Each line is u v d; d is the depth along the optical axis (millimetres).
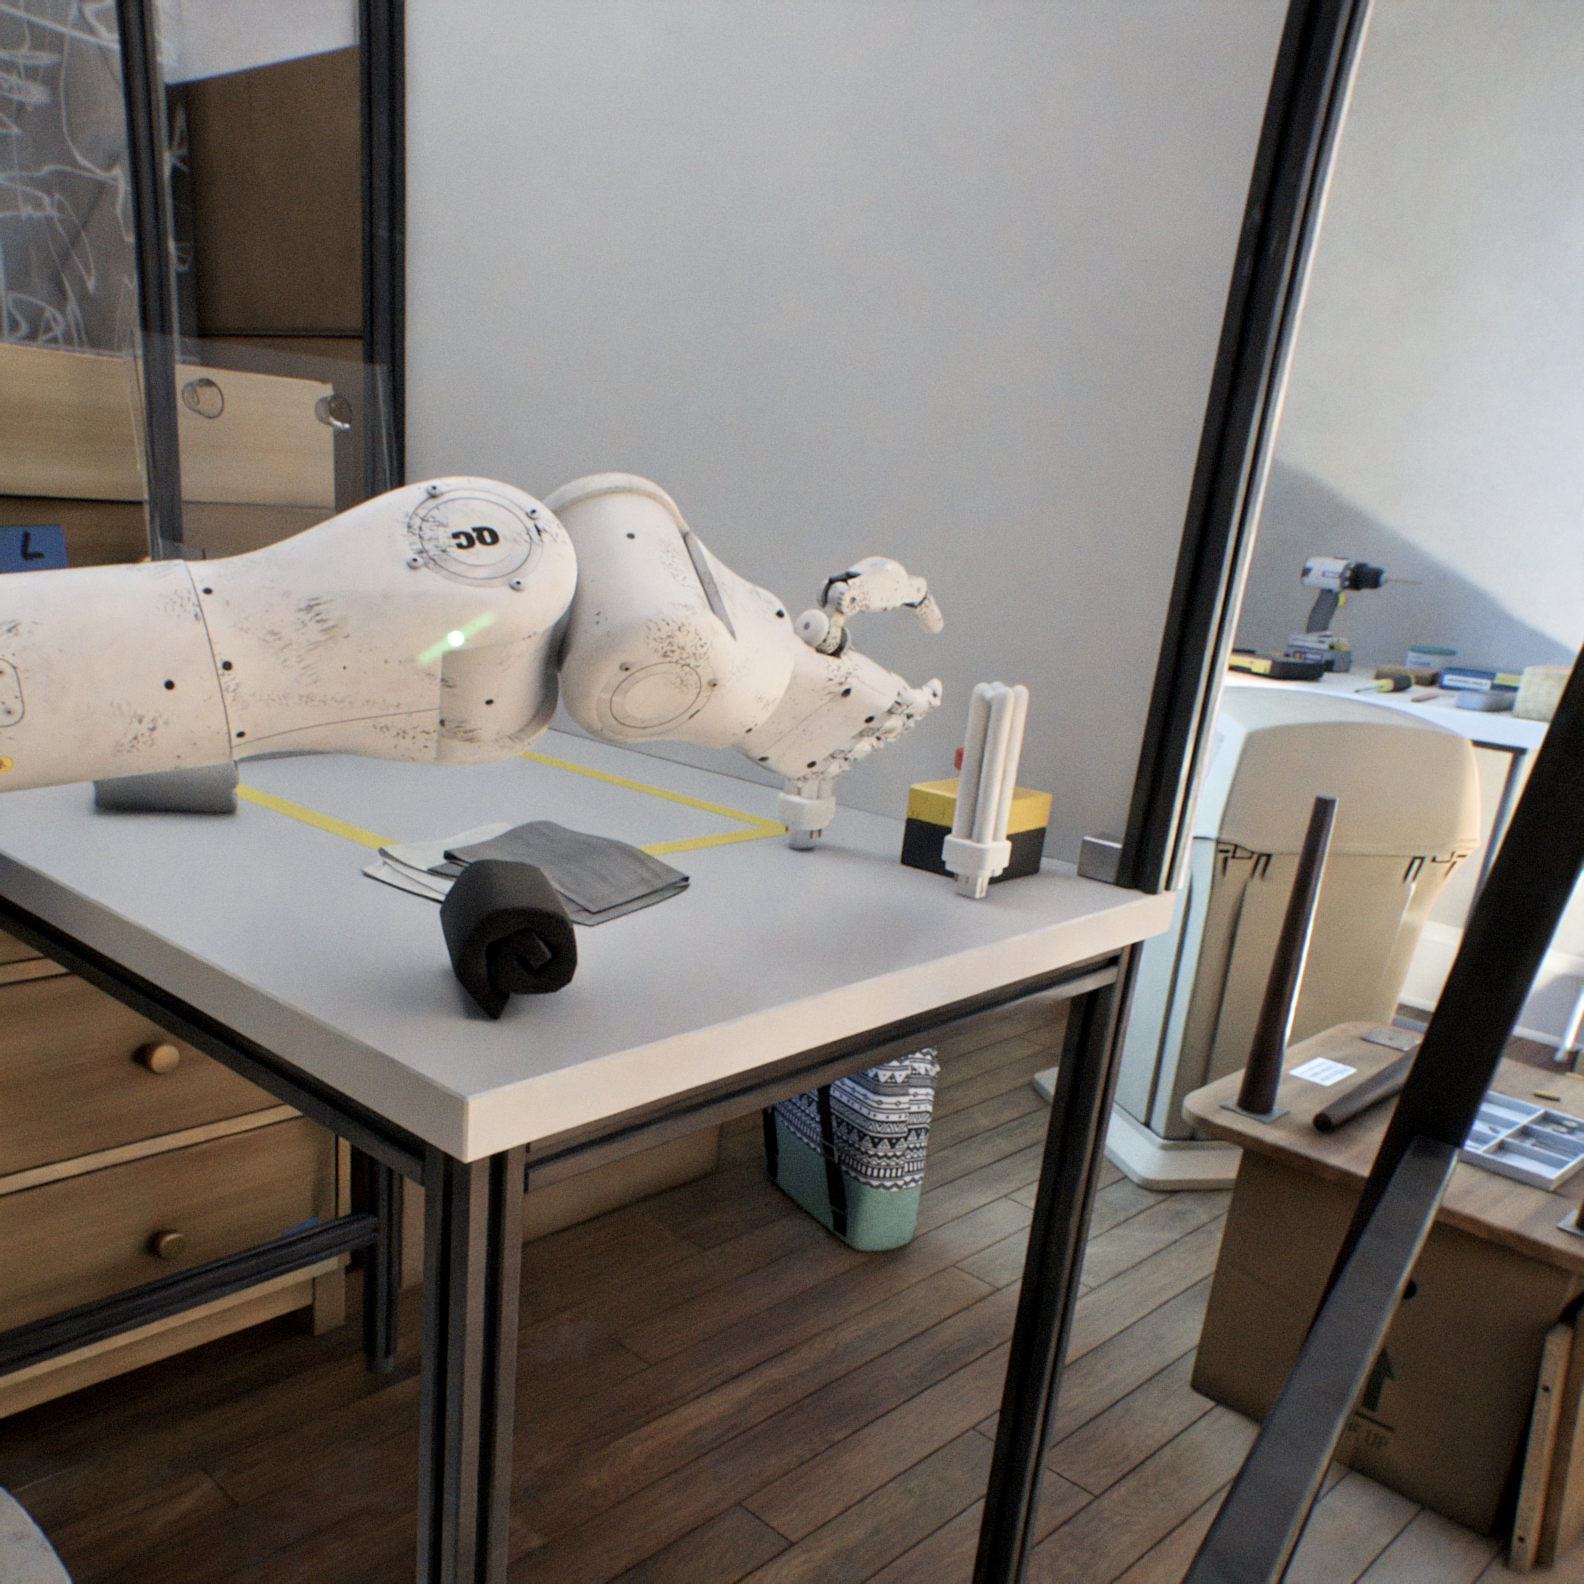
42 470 1308
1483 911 704
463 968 637
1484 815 3328
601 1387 1795
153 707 560
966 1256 2174
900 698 767
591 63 1193
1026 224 963
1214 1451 1775
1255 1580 424
